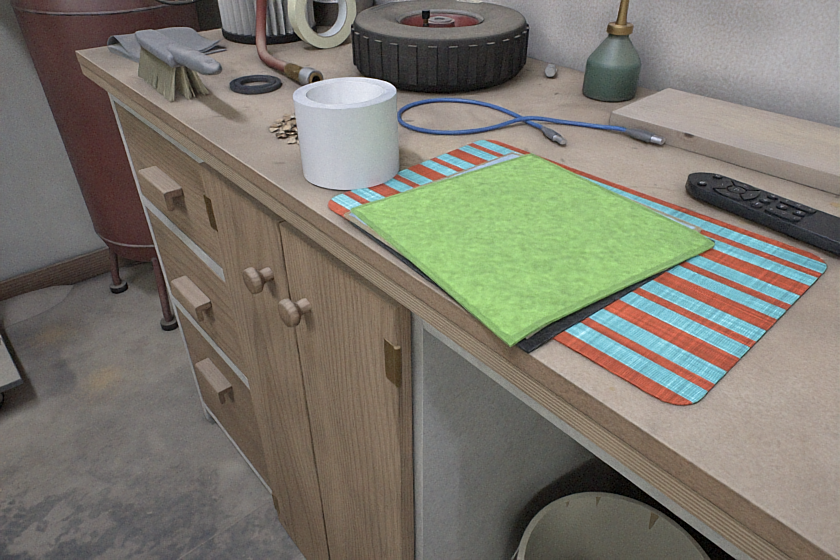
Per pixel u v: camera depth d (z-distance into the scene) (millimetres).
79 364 1718
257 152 678
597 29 884
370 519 804
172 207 964
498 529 899
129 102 899
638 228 520
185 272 1150
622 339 411
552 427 864
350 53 1016
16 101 1725
